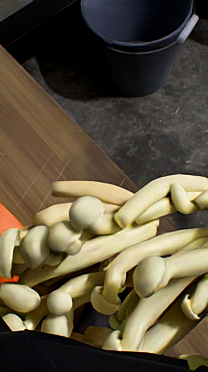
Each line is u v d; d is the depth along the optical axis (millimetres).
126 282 168
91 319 260
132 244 149
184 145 1327
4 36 1351
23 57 1462
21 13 1331
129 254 141
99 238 145
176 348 279
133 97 1402
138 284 121
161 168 1304
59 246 128
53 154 337
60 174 330
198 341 280
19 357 63
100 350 88
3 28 1327
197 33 1480
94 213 125
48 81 1446
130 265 142
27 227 156
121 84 1348
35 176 331
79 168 331
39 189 327
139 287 121
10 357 63
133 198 144
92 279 152
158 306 140
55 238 128
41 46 1480
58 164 333
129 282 168
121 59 1225
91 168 330
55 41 1506
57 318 143
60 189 161
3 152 340
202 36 1474
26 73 367
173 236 151
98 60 1340
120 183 324
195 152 1316
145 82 1325
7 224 279
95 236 147
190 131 1344
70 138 341
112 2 1342
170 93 1399
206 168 1295
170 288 140
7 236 139
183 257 134
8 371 60
